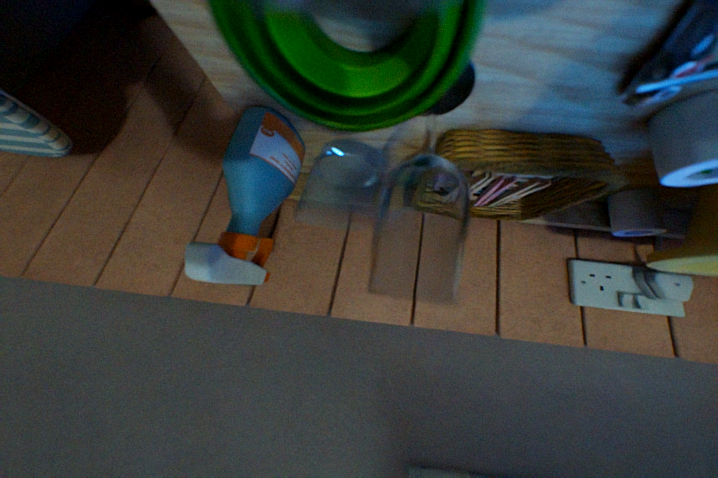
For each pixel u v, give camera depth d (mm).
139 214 358
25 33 435
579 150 193
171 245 342
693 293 315
